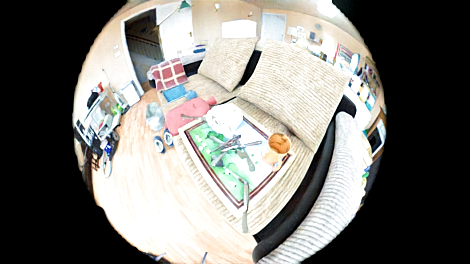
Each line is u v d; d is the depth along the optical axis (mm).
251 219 218
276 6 1290
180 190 621
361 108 210
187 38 1549
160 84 712
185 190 627
